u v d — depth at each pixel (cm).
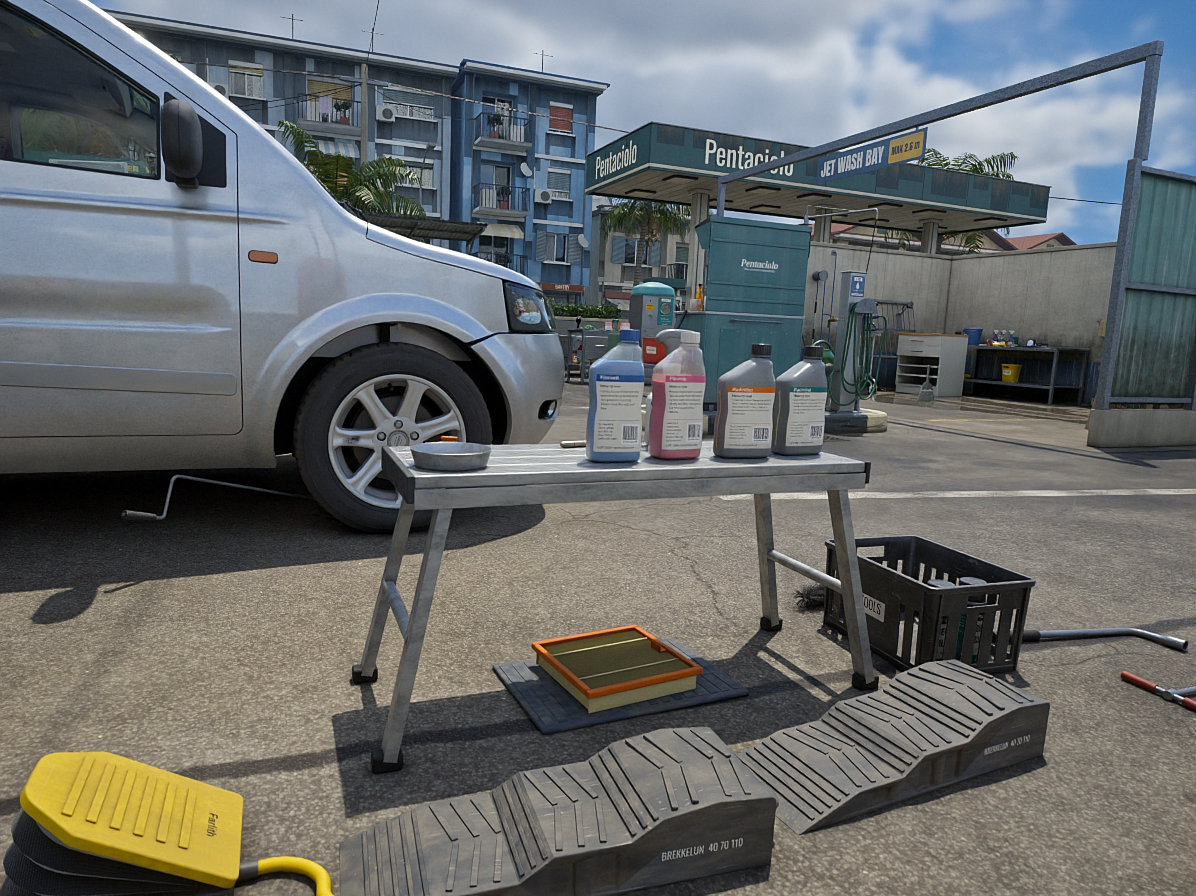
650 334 1126.3
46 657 161.7
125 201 221.4
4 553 229.3
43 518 269.9
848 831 115.4
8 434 219.9
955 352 1154.3
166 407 233.5
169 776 107.1
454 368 267.3
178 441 237.6
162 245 226.1
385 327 279.1
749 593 222.4
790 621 201.4
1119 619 212.4
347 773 125.0
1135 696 164.6
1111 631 198.9
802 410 159.2
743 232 593.5
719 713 150.5
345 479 259.7
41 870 89.6
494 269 269.1
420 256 256.0
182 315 231.2
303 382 280.7
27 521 265.2
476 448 138.7
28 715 138.1
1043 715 137.2
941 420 769.7
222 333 235.5
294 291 241.5
